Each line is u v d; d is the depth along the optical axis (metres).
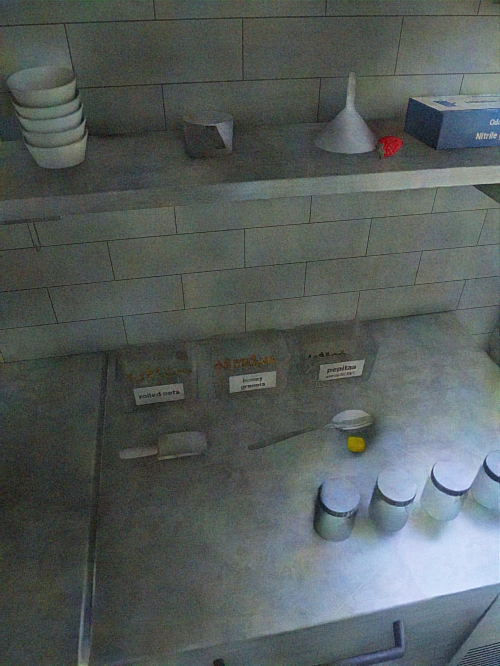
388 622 0.768
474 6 0.870
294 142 0.836
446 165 0.740
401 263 1.198
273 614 0.707
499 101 0.833
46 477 0.900
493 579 0.744
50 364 1.157
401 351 1.189
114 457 0.937
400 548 0.787
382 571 0.757
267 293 1.179
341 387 1.089
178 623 0.698
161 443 0.952
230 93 0.889
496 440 0.964
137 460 0.932
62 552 0.784
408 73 0.923
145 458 0.935
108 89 0.848
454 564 0.764
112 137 0.869
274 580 0.747
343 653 0.822
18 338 1.128
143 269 1.078
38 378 1.118
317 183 0.706
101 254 1.037
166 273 1.095
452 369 1.135
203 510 0.845
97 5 0.770
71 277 1.057
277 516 0.835
